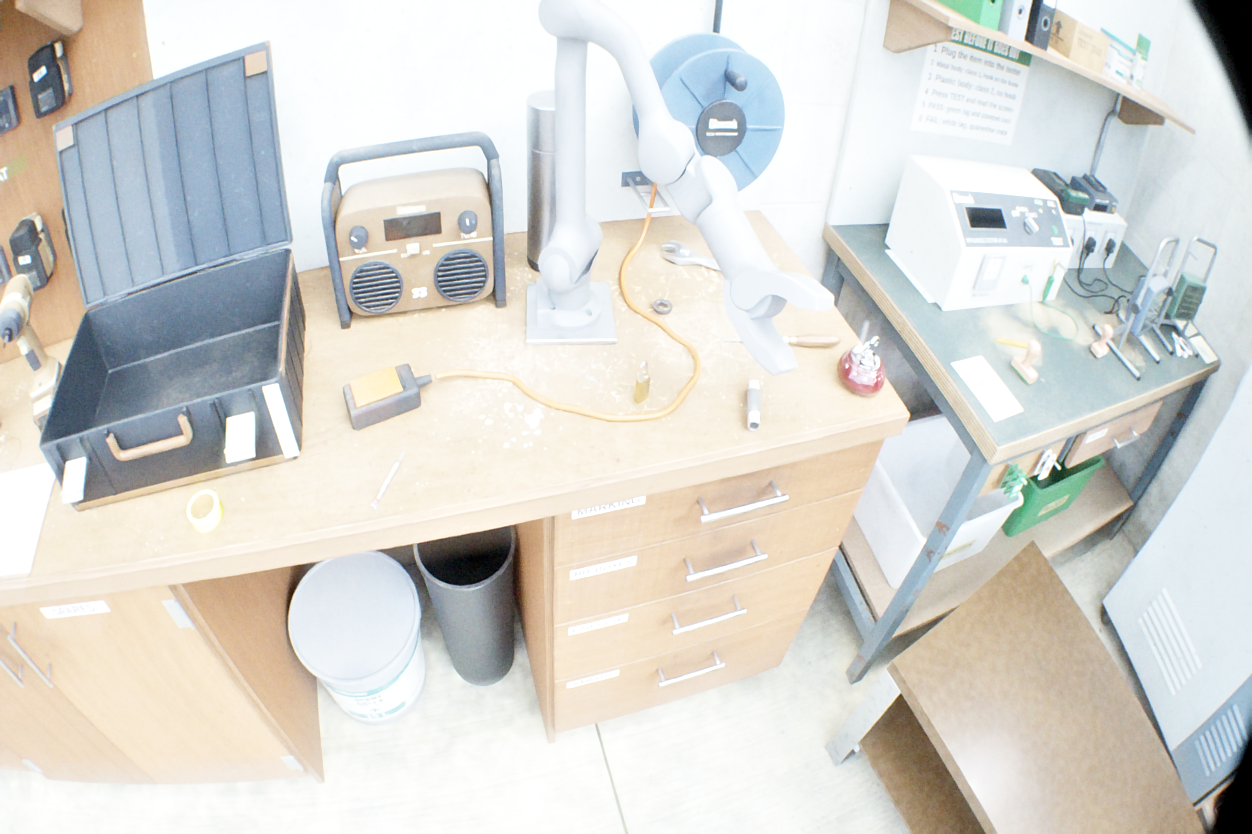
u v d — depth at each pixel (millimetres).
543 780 1487
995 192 1228
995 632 1254
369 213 958
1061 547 1702
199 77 825
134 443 766
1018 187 1277
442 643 1709
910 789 1300
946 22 939
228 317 1029
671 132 832
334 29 915
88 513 796
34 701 911
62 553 743
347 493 861
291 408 853
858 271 1386
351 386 934
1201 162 1309
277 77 933
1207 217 1347
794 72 1210
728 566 1100
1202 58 1138
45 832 1117
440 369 1021
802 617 1430
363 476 881
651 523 1021
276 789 1392
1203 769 1125
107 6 709
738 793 1473
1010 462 1167
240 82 857
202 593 935
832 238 1463
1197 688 1209
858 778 1482
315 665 1346
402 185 996
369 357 1034
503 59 1044
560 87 850
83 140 779
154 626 864
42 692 898
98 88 793
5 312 721
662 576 1130
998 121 1364
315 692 1559
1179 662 1308
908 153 1379
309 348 1045
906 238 1352
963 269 1213
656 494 978
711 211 850
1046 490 1559
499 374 1005
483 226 1020
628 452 930
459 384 1002
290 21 878
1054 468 1869
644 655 1310
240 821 1317
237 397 790
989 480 1186
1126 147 1520
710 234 858
